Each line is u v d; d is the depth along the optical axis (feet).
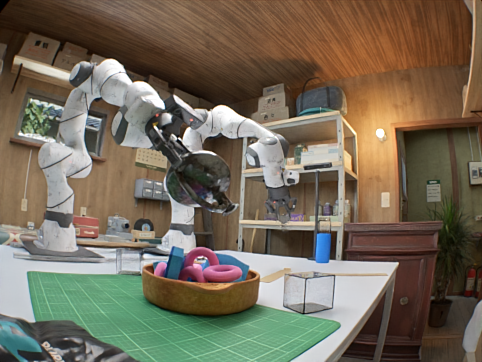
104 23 5.251
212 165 1.827
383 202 6.756
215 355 0.978
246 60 7.464
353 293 2.121
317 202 4.771
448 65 5.679
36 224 5.431
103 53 6.637
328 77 8.010
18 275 1.445
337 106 6.835
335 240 7.478
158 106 1.984
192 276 1.780
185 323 1.337
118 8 4.788
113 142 7.524
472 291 7.653
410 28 4.772
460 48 4.701
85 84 2.665
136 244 6.095
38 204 5.525
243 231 9.475
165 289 1.519
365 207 7.080
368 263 4.009
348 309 1.668
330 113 6.424
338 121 6.312
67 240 2.655
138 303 1.569
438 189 9.834
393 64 6.548
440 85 5.895
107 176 7.349
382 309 4.778
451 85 5.660
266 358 0.969
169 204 9.200
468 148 8.983
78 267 2.308
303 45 6.477
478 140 8.591
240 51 7.001
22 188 5.141
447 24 4.063
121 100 2.605
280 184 3.382
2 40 3.984
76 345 0.729
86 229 5.481
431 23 4.290
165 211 9.047
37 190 5.519
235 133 3.942
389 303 3.697
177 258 1.622
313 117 6.702
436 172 9.977
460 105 5.489
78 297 1.406
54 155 2.514
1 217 4.554
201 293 1.491
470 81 3.400
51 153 2.476
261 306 1.780
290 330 1.310
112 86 2.463
